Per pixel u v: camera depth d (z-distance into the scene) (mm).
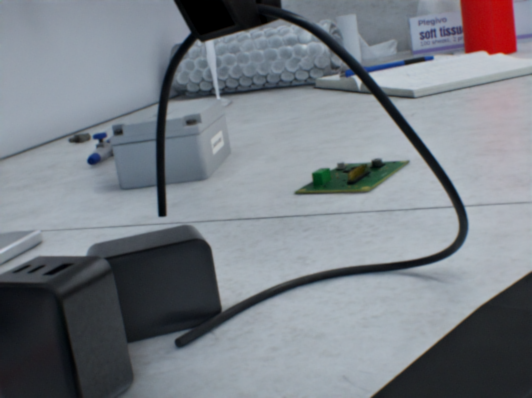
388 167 674
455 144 734
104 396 332
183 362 369
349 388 321
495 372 269
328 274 443
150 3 1456
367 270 443
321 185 648
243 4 352
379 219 541
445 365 280
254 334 387
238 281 464
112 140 752
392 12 1714
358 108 1034
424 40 1526
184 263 398
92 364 326
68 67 1221
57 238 625
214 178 752
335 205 593
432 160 360
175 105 838
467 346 289
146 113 809
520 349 280
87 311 325
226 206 641
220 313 406
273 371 346
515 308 309
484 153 682
